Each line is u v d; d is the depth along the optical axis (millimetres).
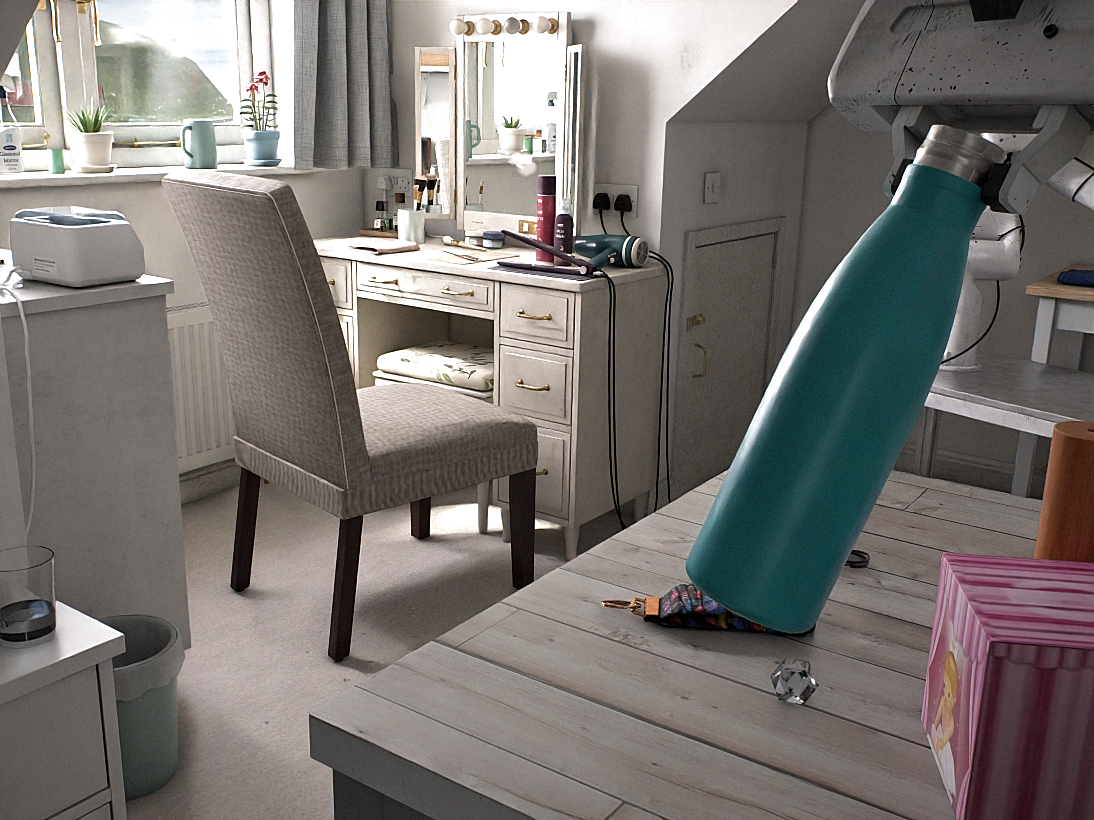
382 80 3344
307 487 2383
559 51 3016
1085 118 498
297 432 2376
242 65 3380
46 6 2860
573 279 2697
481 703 733
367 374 3249
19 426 1841
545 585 914
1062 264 3301
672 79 2898
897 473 1215
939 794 647
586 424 2810
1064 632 590
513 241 3326
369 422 2466
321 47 3263
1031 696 584
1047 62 491
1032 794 599
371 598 2680
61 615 1349
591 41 3021
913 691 761
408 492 2399
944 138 506
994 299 3439
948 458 3619
